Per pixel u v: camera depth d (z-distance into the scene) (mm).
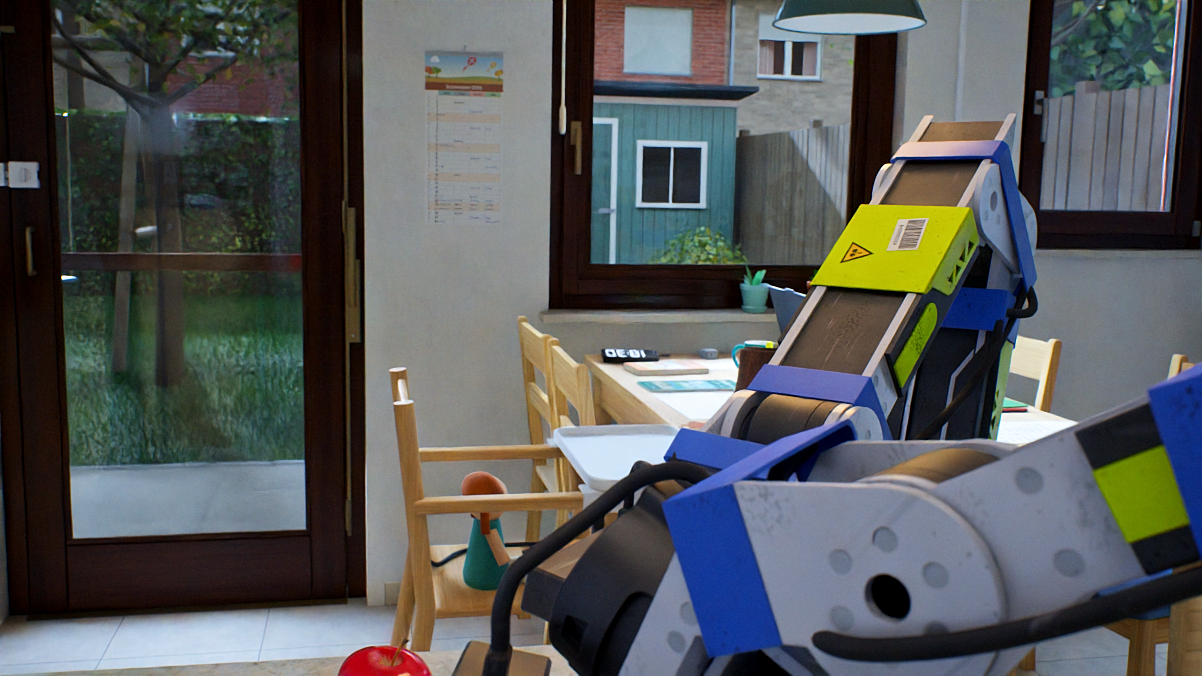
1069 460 248
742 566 297
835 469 352
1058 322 3722
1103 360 3774
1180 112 3800
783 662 315
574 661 349
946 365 722
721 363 3260
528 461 3428
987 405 685
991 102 3573
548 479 3099
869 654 268
